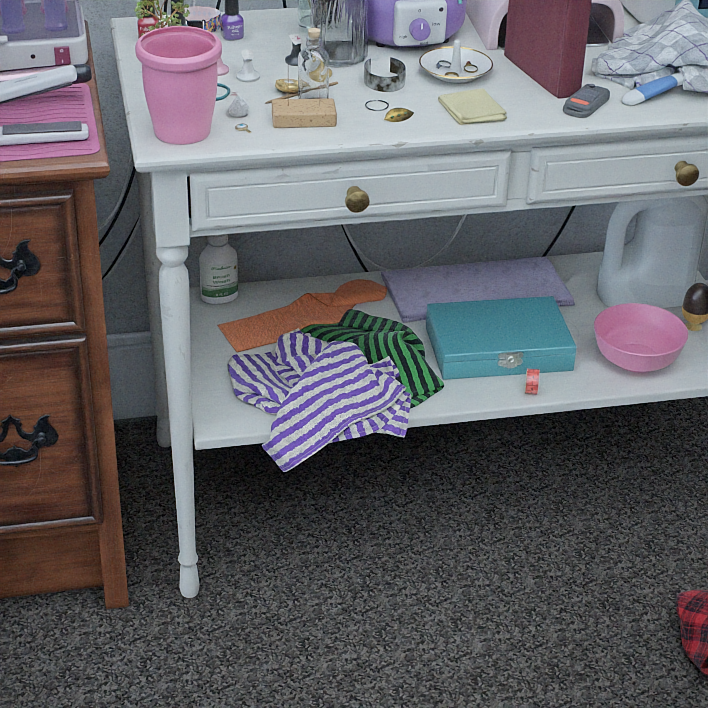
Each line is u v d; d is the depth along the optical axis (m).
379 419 2.200
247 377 2.266
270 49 2.146
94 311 2.016
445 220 2.615
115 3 2.286
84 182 1.907
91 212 1.933
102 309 2.017
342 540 2.455
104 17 2.295
